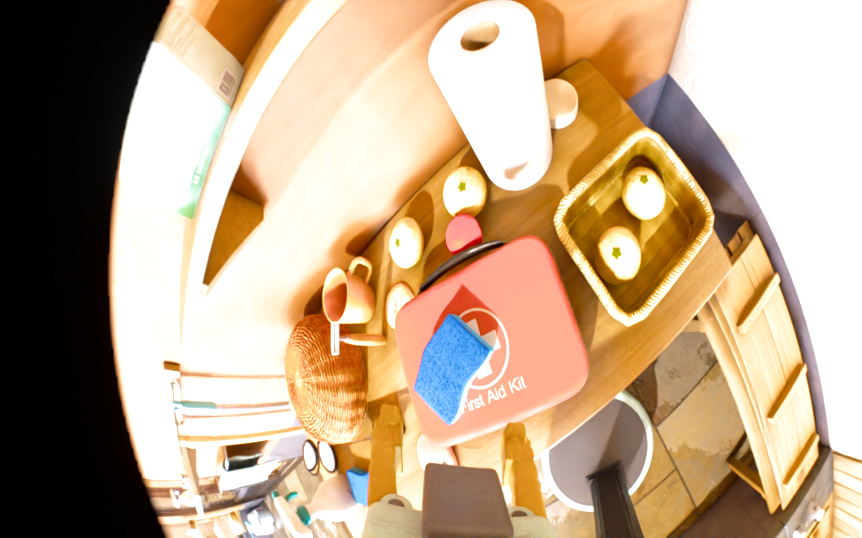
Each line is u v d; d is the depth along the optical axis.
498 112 0.286
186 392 0.166
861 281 0.260
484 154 0.373
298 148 0.248
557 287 0.352
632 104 0.777
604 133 0.455
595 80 0.474
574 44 0.447
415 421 0.435
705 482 0.955
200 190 0.079
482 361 0.324
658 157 0.395
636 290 0.410
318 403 0.358
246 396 0.422
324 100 0.236
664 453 1.023
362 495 0.401
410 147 0.411
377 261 0.488
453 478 0.093
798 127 0.352
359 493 0.403
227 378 0.319
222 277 0.220
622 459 0.871
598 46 0.484
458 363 0.327
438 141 0.445
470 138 0.351
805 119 0.317
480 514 0.078
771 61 0.335
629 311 0.403
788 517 0.427
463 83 0.240
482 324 0.358
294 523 0.234
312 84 0.207
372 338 0.418
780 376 0.564
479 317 0.360
